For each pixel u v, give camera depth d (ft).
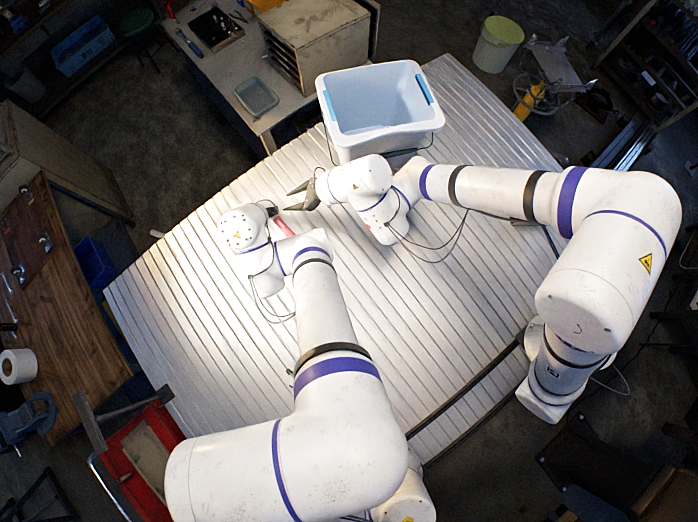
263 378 3.281
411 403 3.226
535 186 1.542
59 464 5.478
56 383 3.207
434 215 3.575
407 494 2.168
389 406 1.167
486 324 3.360
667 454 5.382
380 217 2.544
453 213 3.578
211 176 6.642
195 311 3.437
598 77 7.237
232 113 6.166
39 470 5.422
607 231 1.017
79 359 3.268
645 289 0.903
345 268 3.517
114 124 6.989
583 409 5.697
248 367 3.301
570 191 1.317
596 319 0.923
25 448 5.510
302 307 1.768
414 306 3.403
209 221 3.582
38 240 3.262
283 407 3.227
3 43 4.618
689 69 4.864
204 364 3.325
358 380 1.187
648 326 5.975
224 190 3.647
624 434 5.545
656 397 5.664
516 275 3.490
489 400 3.215
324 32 3.001
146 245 6.389
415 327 3.365
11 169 3.356
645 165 6.726
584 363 1.384
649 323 5.987
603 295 0.910
